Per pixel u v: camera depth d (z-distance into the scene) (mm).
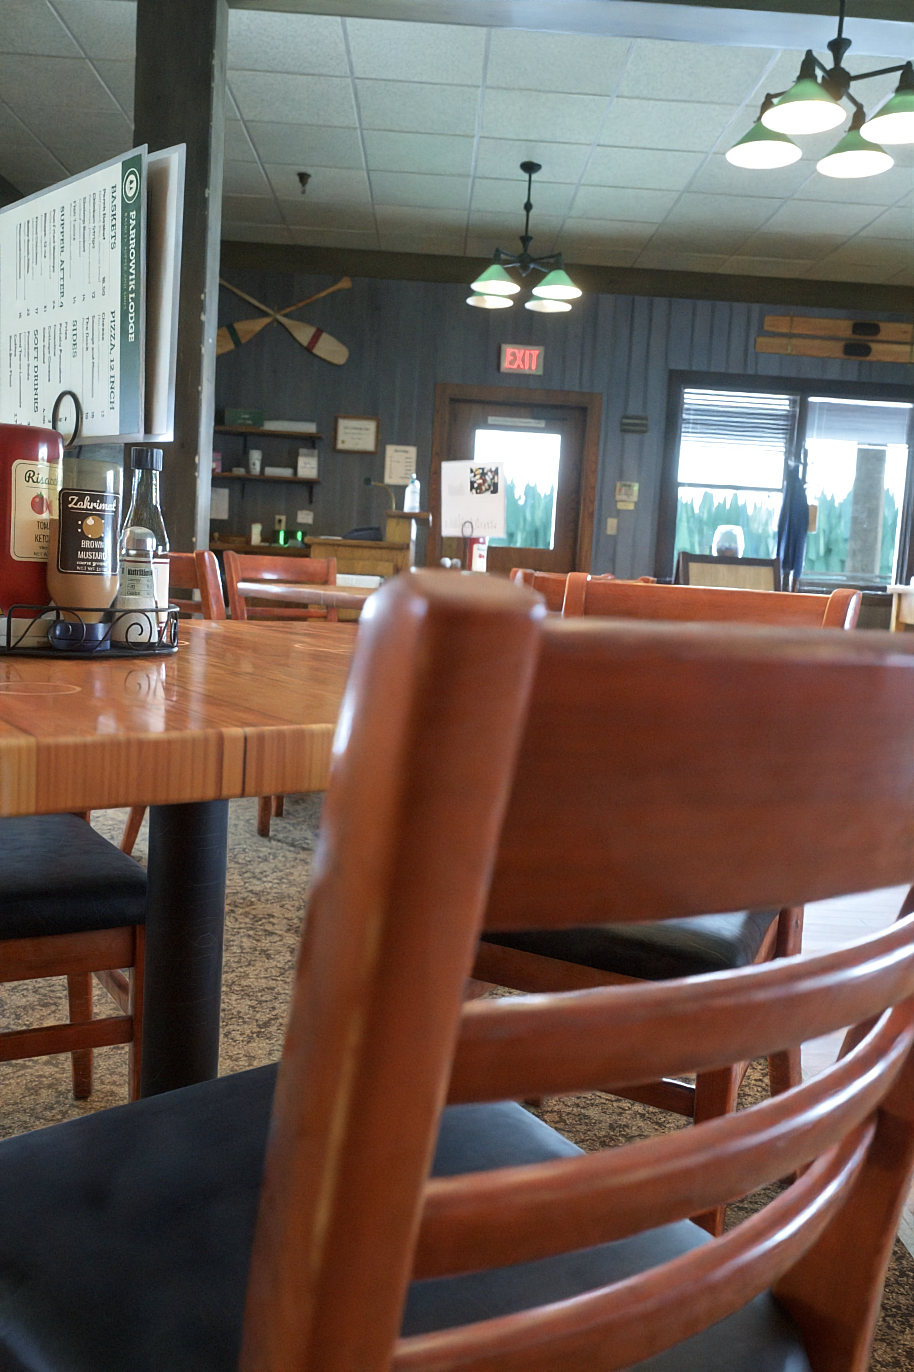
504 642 251
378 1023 280
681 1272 425
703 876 318
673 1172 380
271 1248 335
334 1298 311
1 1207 633
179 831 1053
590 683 281
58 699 688
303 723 650
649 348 8149
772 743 308
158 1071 1078
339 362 8078
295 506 8213
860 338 8154
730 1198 404
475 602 245
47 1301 562
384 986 276
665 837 307
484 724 257
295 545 7727
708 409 8162
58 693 715
